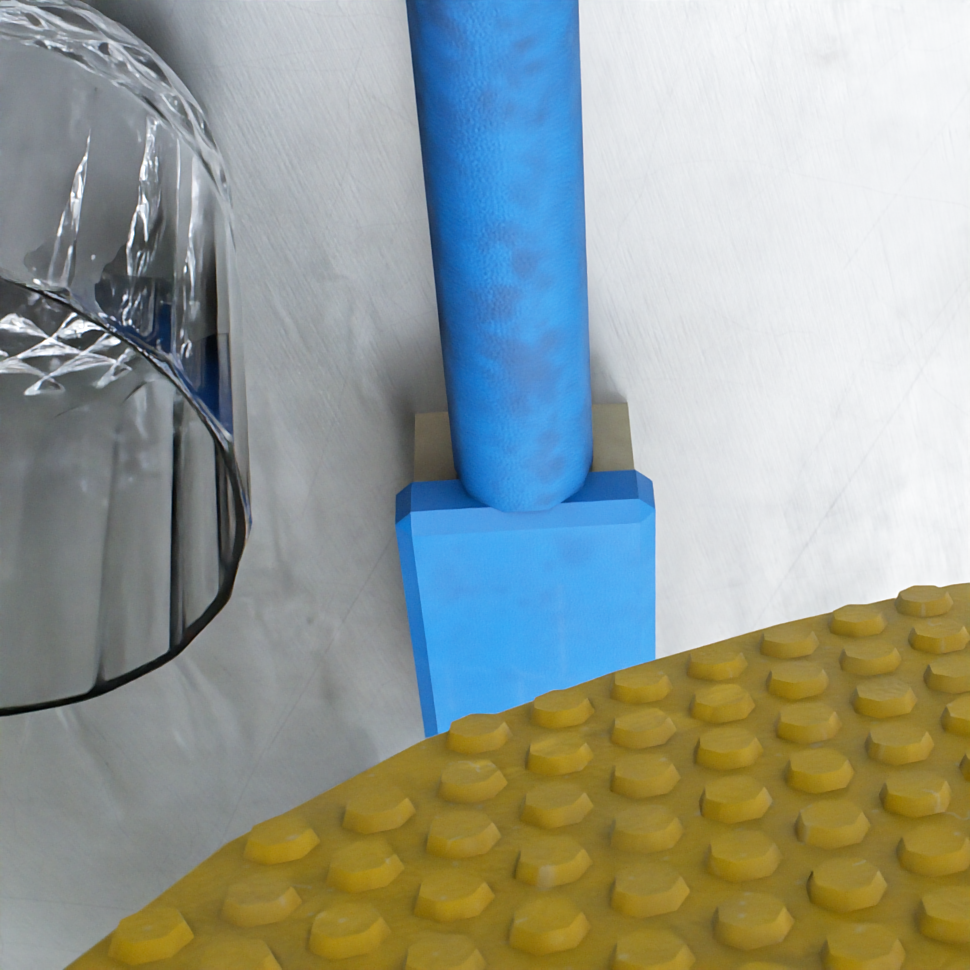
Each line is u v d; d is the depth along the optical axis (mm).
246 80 304
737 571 404
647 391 364
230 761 428
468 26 264
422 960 65
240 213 322
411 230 329
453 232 293
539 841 73
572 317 309
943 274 352
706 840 73
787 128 324
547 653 360
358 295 338
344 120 312
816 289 351
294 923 69
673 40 309
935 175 336
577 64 283
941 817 74
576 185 295
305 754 429
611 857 73
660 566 400
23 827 435
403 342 347
